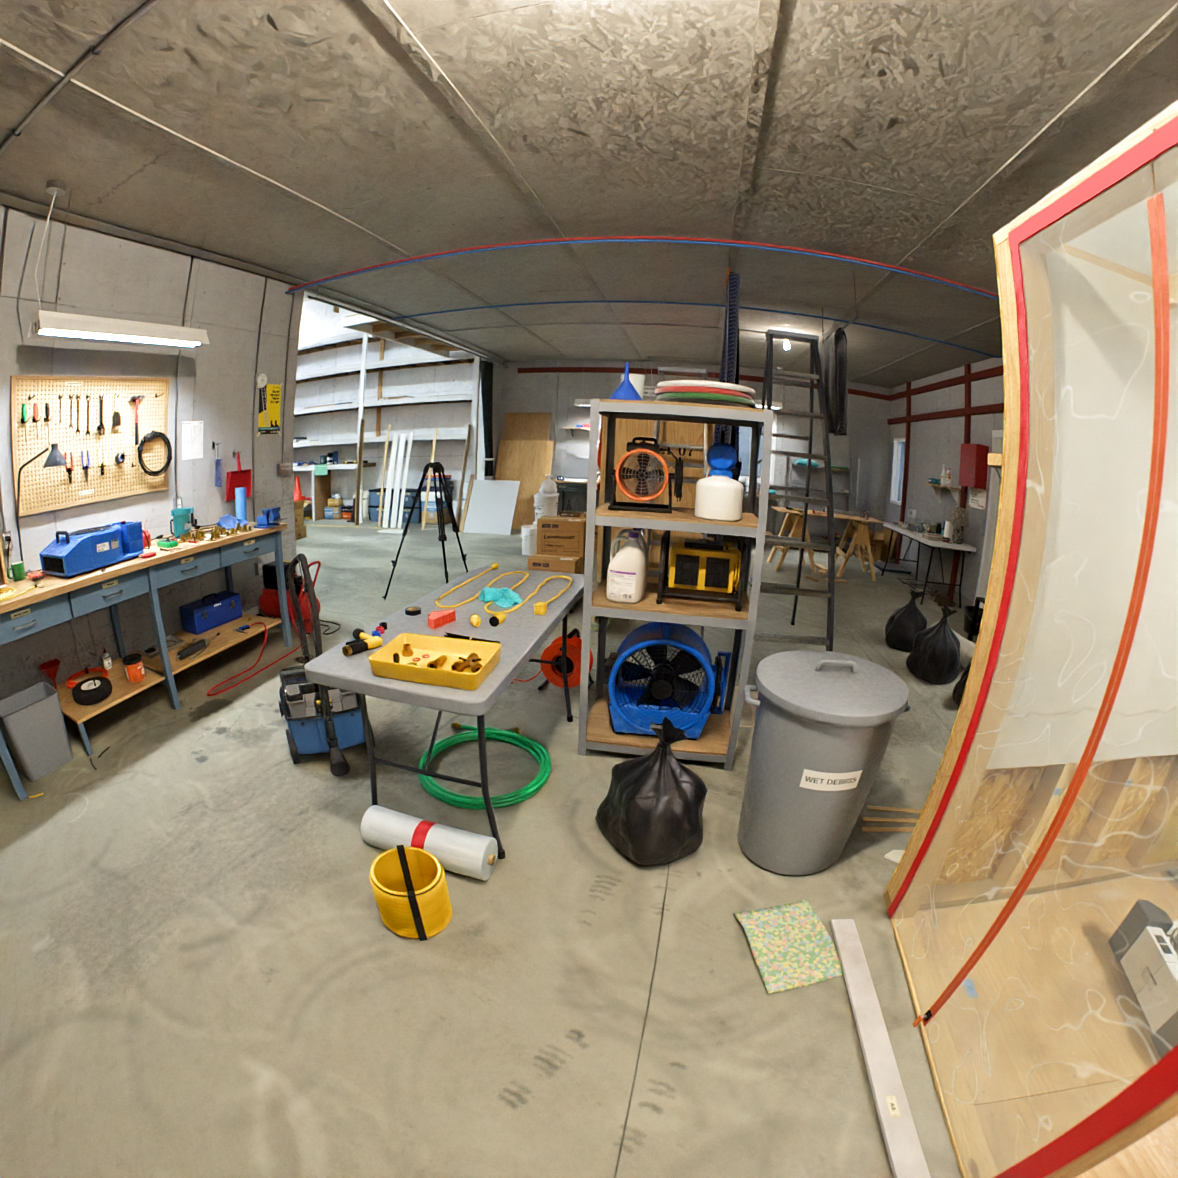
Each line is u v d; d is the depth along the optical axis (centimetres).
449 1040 93.7
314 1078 72.9
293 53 96.3
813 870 156.5
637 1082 84.1
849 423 795.2
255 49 88.9
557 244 333.1
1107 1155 26.9
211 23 72.3
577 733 263.7
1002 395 406.8
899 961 110.1
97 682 194.0
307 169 181.1
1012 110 92.0
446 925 134.3
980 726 108.7
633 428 522.9
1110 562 91.8
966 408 488.7
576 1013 106.7
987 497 458.8
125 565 195.2
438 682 141.1
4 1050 45.9
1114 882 106.9
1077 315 79.4
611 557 231.4
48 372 165.1
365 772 214.0
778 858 158.6
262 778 194.7
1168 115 29.1
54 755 151.6
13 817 114.1
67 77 67.8
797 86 121.3
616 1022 103.7
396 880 142.9
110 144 106.7
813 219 240.0
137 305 214.1
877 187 181.6
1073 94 73.3
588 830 189.5
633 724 243.5
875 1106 66.1
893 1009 93.3
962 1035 76.8
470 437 867.8
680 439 516.1
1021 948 97.4
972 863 130.3
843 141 150.7
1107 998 68.7
